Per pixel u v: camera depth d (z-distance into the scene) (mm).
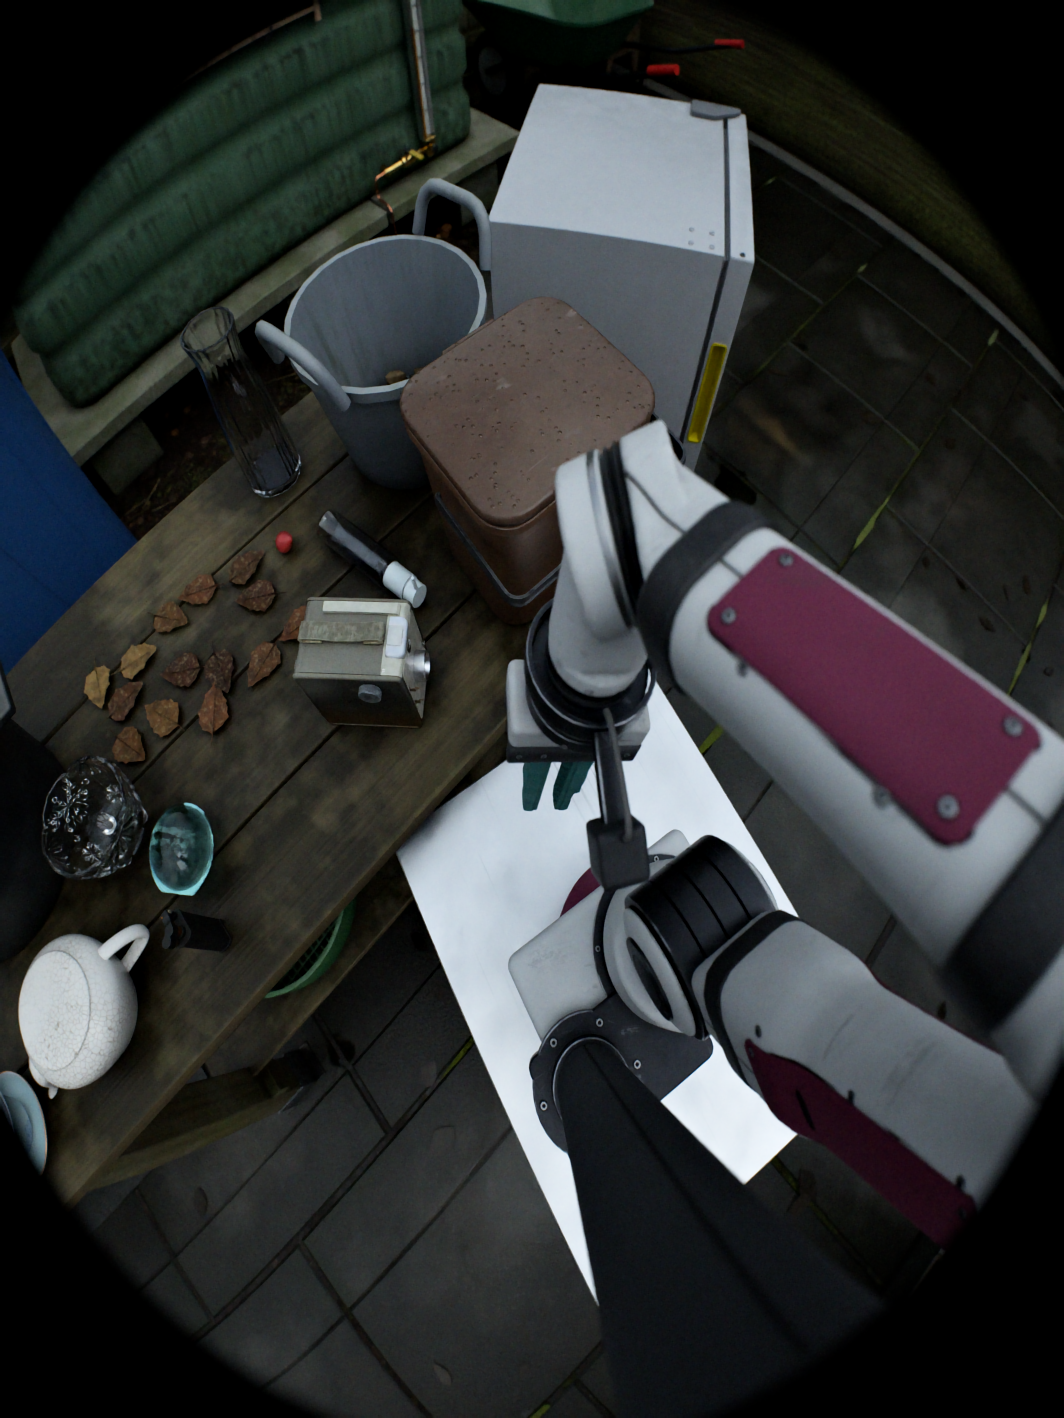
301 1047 1234
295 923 561
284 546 691
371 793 604
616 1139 176
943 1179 135
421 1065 1223
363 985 1281
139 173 1276
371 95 1629
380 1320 1049
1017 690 1476
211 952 552
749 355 1915
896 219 2213
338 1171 1151
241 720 636
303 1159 1159
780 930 259
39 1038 448
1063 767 94
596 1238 139
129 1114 499
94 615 690
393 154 1827
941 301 2049
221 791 608
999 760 100
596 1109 224
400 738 624
